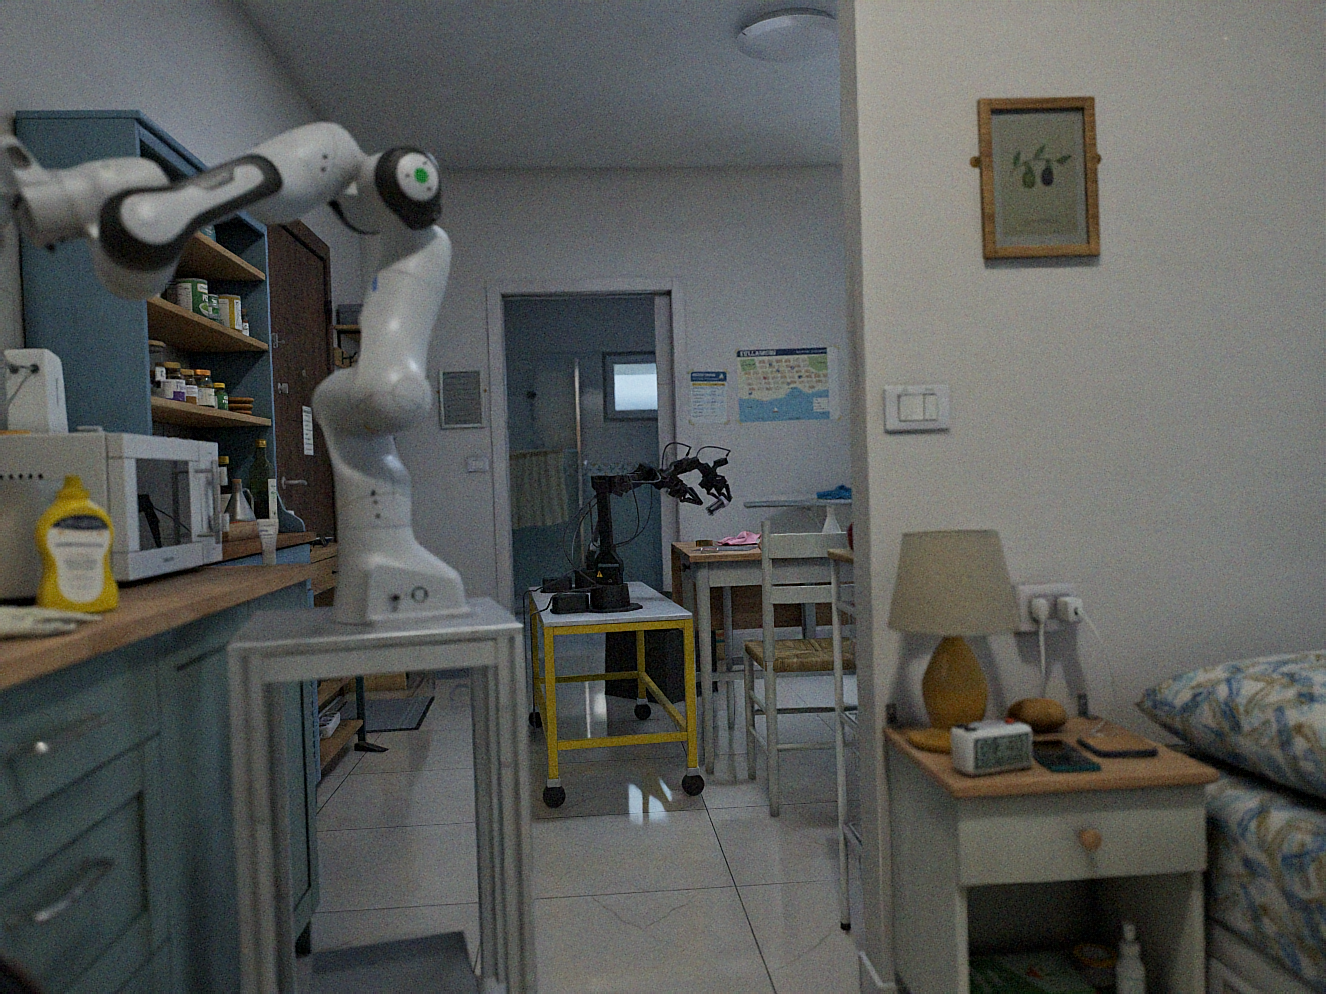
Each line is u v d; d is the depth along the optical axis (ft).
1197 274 6.138
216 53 11.695
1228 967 5.093
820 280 19.860
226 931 5.619
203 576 6.543
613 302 29.038
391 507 5.088
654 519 29.245
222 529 7.126
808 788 10.897
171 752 4.919
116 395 7.421
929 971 5.380
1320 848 4.435
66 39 8.209
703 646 11.511
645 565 29.250
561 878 8.651
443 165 19.047
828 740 12.820
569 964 7.109
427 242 5.247
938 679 5.460
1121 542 6.134
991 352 6.050
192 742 5.233
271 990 4.508
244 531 9.194
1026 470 6.080
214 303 9.269
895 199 5.989
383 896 8.394
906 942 5.765
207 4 11.457
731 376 19.764
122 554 5.816
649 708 14.218
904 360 6.011
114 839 4.348
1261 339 6.176
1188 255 6.131
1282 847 4.633
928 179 6.002
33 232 4.249
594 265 19.523
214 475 6.843
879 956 6.125
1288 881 4.596
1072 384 6.092
